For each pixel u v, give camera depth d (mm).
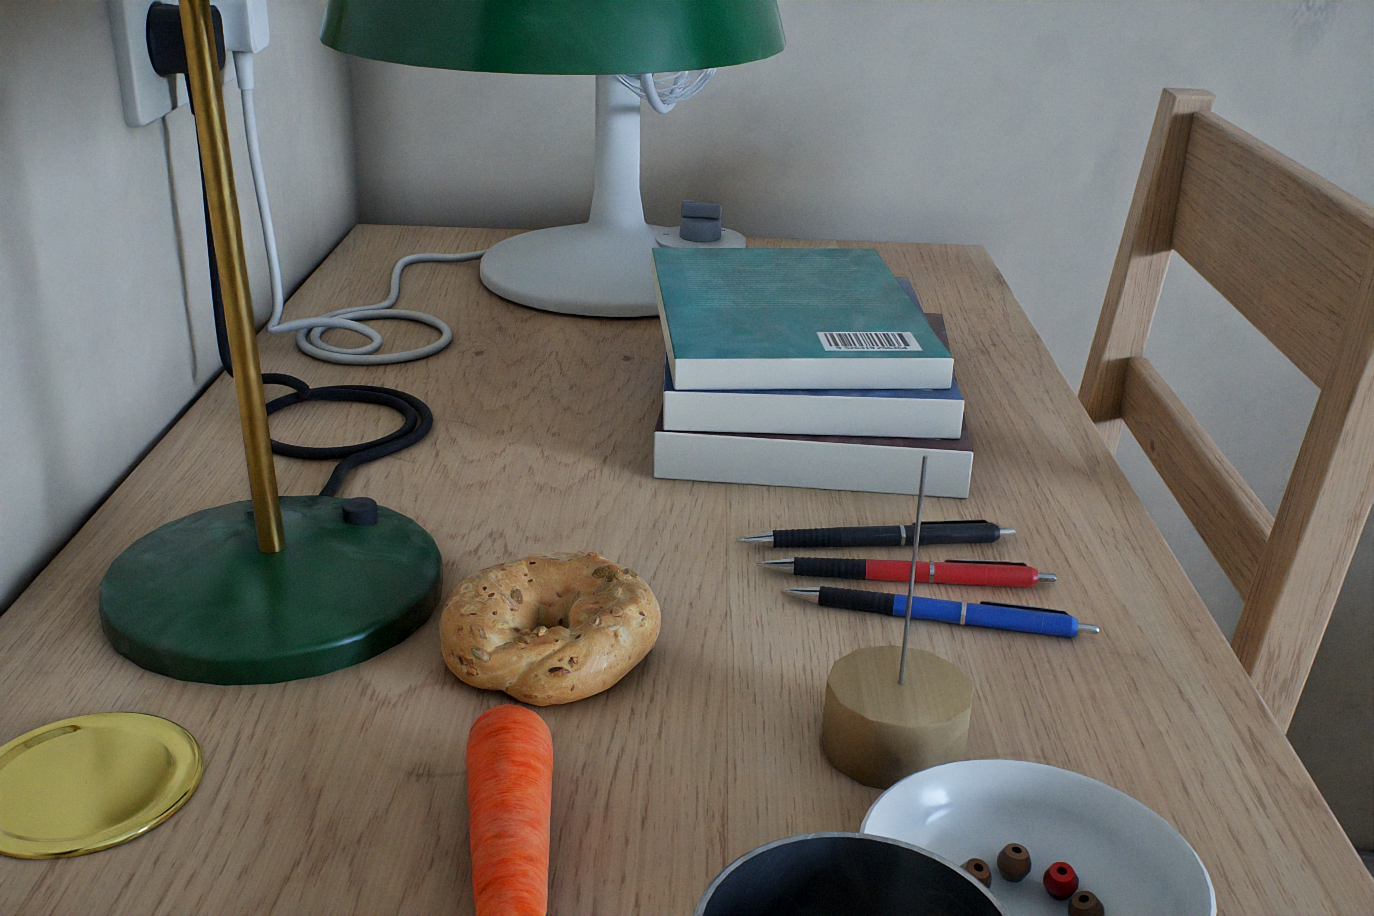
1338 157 1196
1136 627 631
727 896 332
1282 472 1319
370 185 1228
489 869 441
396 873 472
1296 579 722
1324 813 514
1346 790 1469
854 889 348
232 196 559
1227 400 1291
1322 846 497
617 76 983
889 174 1212
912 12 1156
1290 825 507
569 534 697
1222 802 518
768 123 1197
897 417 743
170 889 462
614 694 571
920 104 1187
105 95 714
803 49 1171
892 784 517
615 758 532
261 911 454
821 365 740
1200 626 633
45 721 544
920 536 692
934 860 337
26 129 633
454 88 1192
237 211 563
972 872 454
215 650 567
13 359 629
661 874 475
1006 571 657
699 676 585
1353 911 468
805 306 818
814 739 547
